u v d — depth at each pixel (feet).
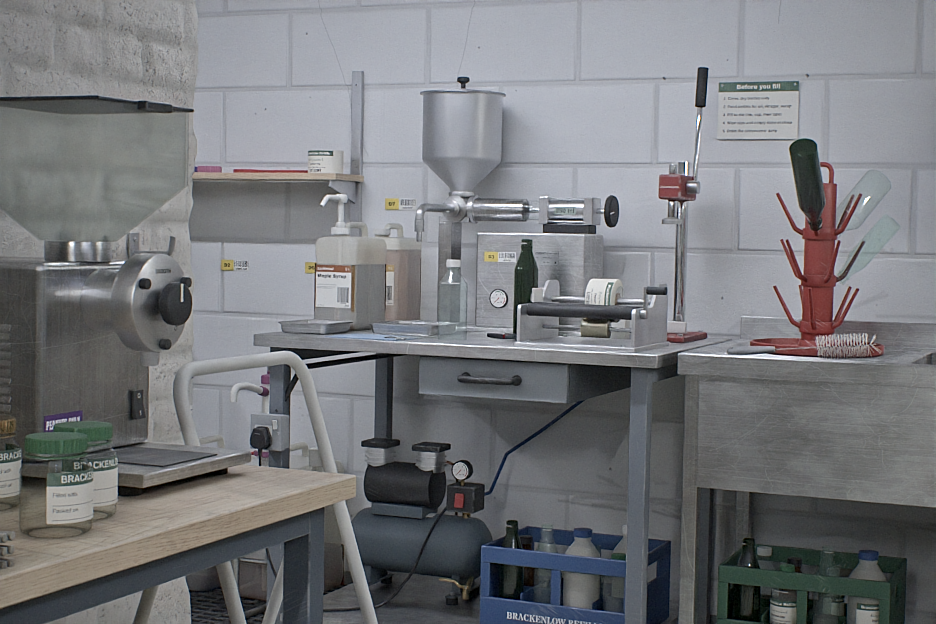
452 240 13.833
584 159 13.900
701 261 13.512
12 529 5.366
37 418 6.204
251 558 14.055
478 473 14.435
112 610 8.582
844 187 12.998
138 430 6.802
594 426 13.962
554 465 14.130
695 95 13.475
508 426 14.295
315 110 14.968
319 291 13.395
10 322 6.234
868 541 13.036
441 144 13.556
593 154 13.865
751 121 13.269
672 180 12.800
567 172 13.970
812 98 13.076
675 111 13.551
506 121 14.184
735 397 11.432
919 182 12.756
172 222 8.997
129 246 8.563
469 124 13.505
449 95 13.506
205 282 15.541
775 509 13.342
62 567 4.906
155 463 6.237
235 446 15.478
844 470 11.136
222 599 14.260
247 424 15.412
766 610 12.013
